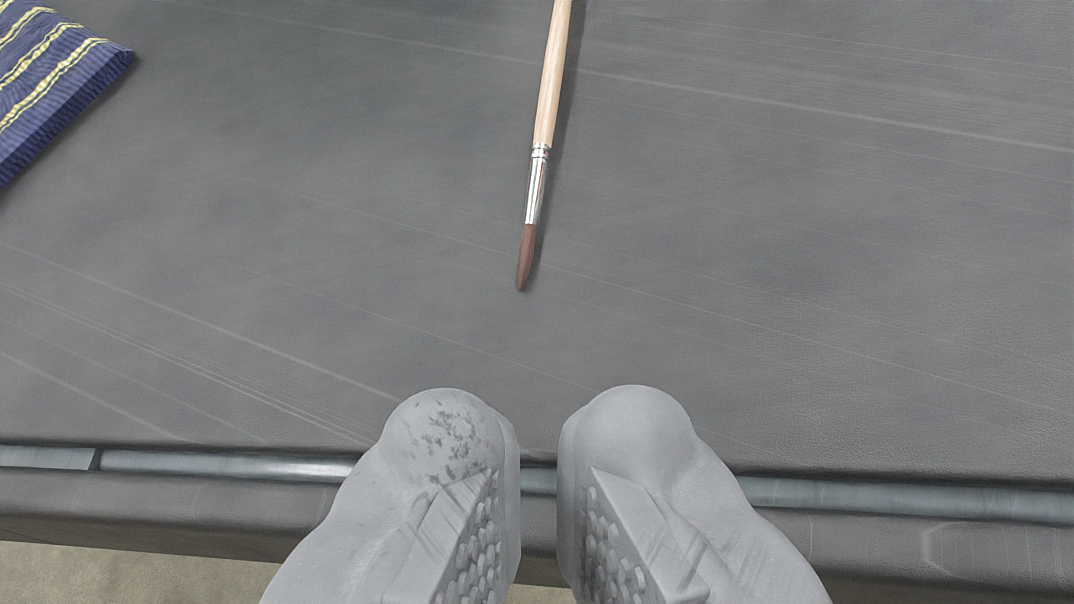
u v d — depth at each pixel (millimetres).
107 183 303
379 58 298
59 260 290
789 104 239
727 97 247
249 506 222
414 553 96
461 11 298
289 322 249
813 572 97
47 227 300
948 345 193
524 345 224
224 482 228
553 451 206
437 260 246
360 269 252
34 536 280
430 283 242
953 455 181
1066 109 215
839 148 228
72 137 323
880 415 190
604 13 278
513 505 121
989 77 226
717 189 232
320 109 293
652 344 214
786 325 206
